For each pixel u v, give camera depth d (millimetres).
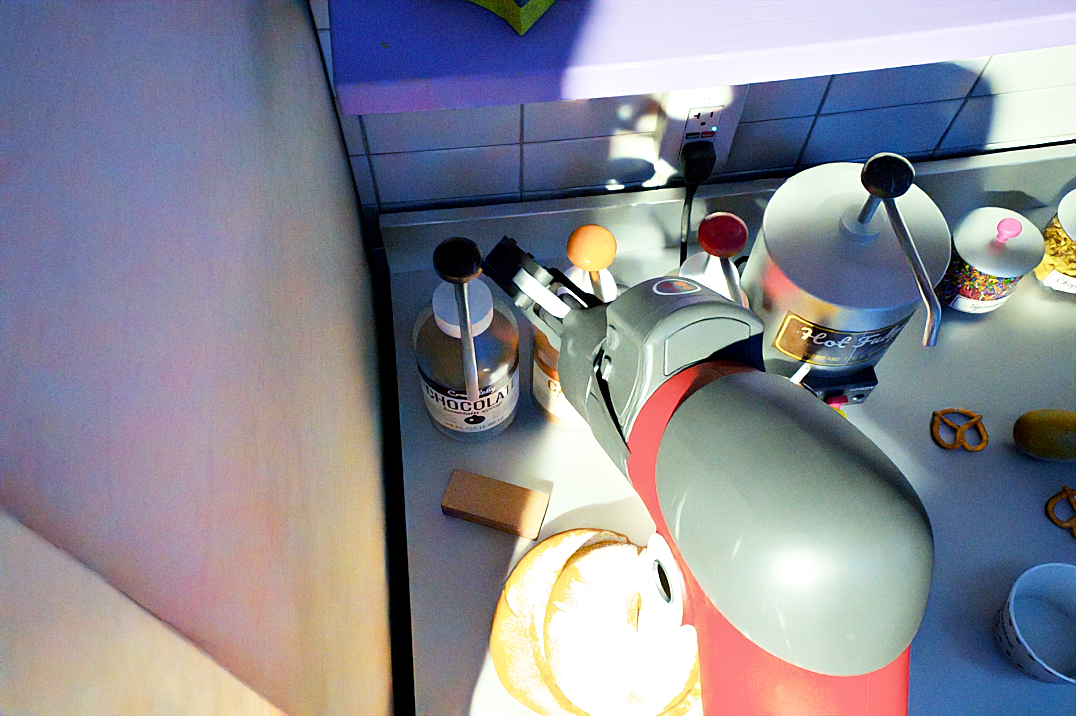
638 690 801
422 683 892
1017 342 1087
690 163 964
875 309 860
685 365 441
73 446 242
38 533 180
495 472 991
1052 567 900
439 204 1058
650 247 1128
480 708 883
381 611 857
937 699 904
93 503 251
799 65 574
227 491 376
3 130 228
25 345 223
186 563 319
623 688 801
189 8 412
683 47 560
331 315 722
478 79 546
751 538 352
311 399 591
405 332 1067
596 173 1048
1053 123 1095
